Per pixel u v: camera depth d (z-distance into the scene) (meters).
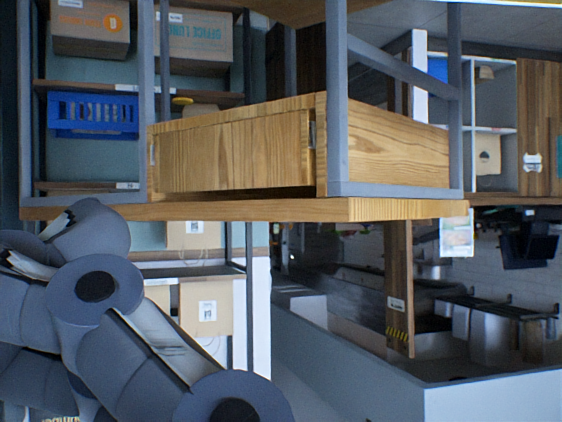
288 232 9.256
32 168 1.760
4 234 0.106
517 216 3.257
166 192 0.952
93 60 2.190
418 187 0.910
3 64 1.713
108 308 0.083
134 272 0.089
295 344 5.218
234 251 2.388
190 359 0.080
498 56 3.012
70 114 1.859
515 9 2.476
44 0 1.925
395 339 2.835
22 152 1.344
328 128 0.719
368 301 5.926
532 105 3.037
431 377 5.115
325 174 0.723
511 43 2.989
